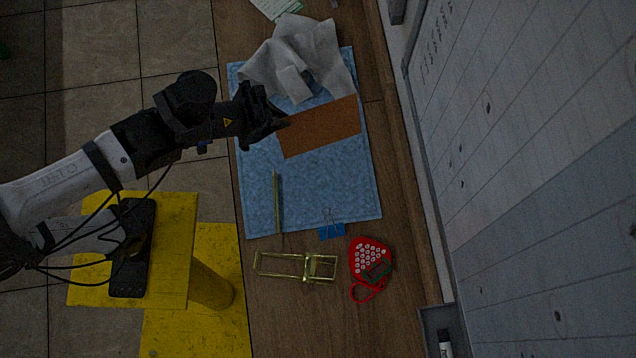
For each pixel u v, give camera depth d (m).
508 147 0.545
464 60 0.635
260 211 1.101
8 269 0.745
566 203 0.444
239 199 1.113
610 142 0.370
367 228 1.093
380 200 1.110
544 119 0.460
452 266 0.828
